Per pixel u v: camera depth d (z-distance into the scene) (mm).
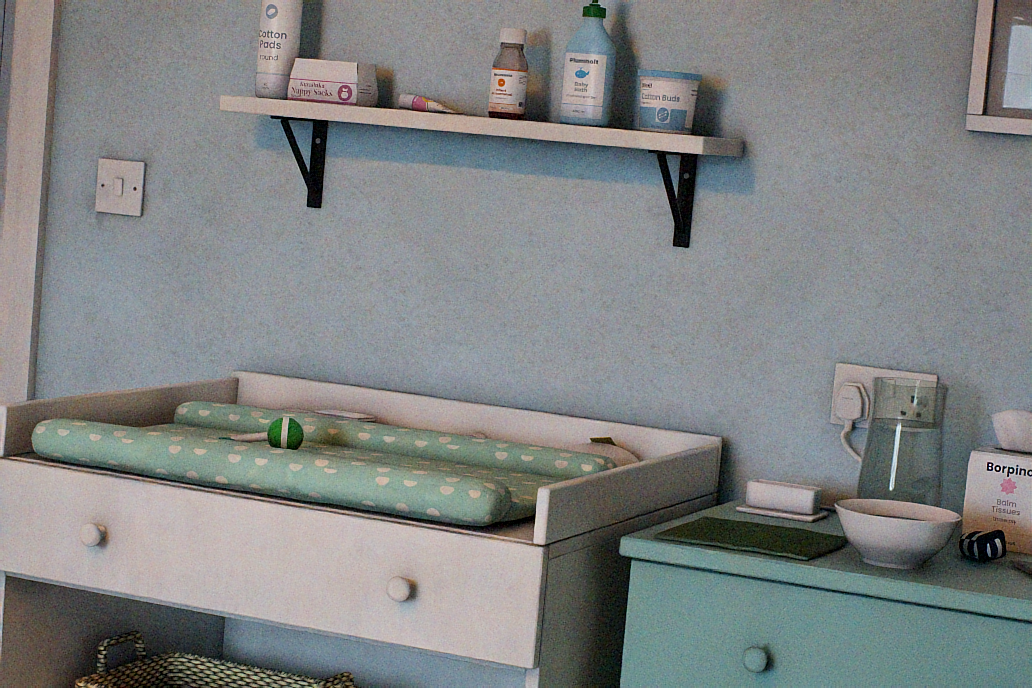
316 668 3790
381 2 3724
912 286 3412
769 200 3490
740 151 3490
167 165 3893
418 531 3017
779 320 3493
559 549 2995
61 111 3969
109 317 3951
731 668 3030
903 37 3399
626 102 3571
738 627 3024
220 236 3860
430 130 3701
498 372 3676
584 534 3066
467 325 3693
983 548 3095
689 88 3412
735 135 3506
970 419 3388
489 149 3663
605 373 3606
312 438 3490
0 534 3272
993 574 3025
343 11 3751
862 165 3432
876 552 3000
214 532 3136
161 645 3686
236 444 3164
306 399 3761
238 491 3159
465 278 3690
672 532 3102
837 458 3468
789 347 3489
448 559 3002
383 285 3747
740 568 3006
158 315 3914
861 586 2945
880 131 3419
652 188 3561
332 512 3074
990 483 3218
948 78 3376
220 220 3858
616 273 3591
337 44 3758
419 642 3024
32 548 3252
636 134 3385
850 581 2950
